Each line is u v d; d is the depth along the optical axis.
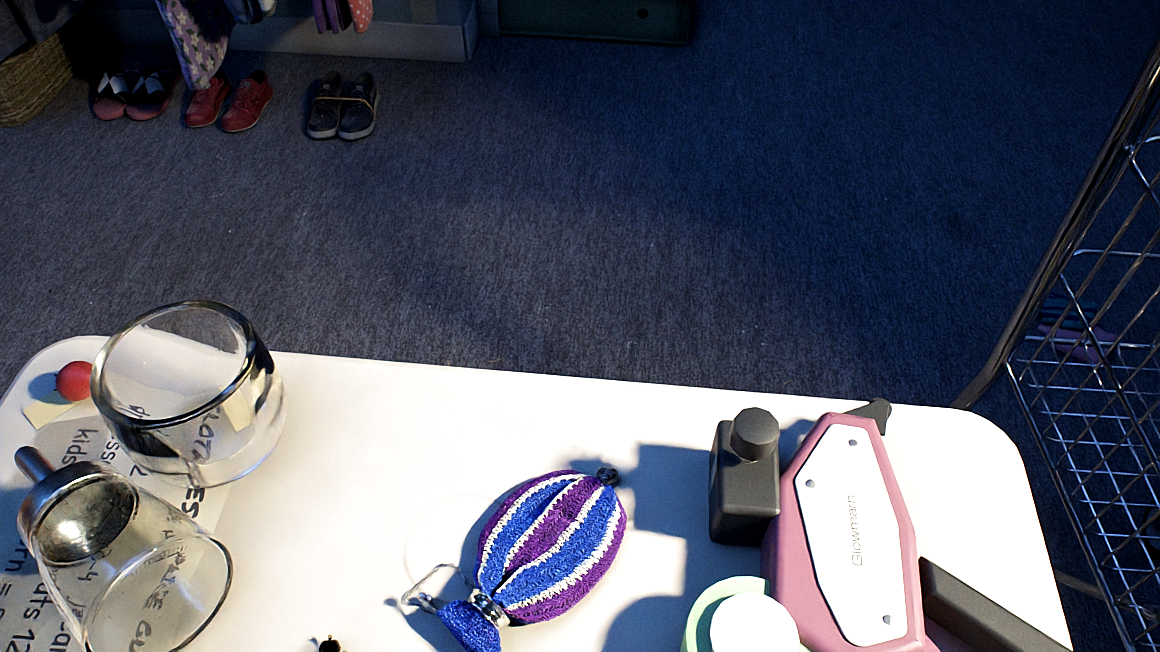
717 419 0.481
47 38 1.866
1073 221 0.694
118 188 1.723
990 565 0.423
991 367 0.830
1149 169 1.802
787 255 1.613
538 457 0.463
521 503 0.434
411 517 0.438
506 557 0.412
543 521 0.425
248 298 1.525
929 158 1.814
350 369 0.501
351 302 1.521
